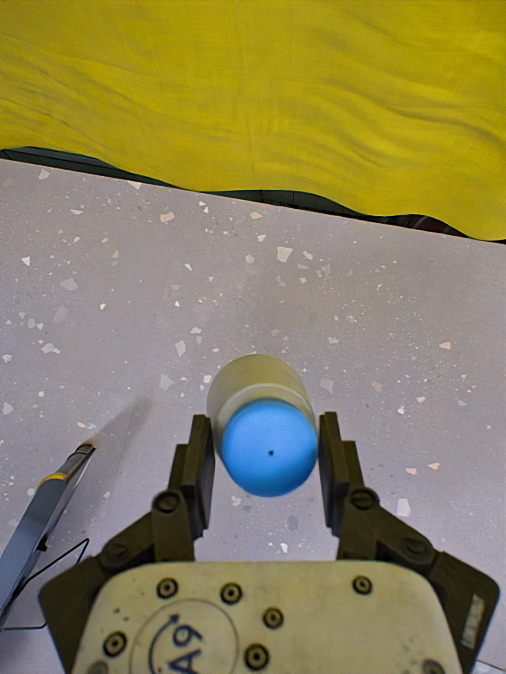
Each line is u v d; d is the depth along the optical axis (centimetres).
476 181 47.8
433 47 33.5
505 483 50.9
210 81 41.5
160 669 11.9
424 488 51.2
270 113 45.0
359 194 54.2
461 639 13.8
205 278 57.3
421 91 37.6
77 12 37.2
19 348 56.9
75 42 40.5
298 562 14.4
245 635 12.4
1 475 54.0
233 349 55.4
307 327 55.4
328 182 55.0
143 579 14.1
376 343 54.6
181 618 13.0
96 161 76.7
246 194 120.8
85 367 56.0
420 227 87.9
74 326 57.0
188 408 54.3
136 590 13.8
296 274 56.8
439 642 12.4
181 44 37.8
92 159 76.4
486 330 54.2
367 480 51.7
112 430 54.3
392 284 55.9
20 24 40.7
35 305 57.8
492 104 38.6
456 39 32.7
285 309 56.0
